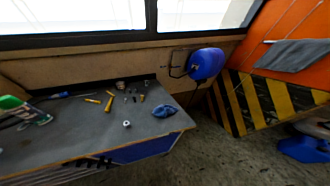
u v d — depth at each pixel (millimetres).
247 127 922
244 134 965
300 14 523
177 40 656
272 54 614
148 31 602
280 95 663
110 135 347
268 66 648
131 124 388
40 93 675
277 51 591
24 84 644
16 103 332
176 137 547
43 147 322
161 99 540
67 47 528
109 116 440
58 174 417
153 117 416
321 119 986
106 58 653
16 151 315
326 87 497
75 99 605
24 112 353
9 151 317
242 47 818
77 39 526
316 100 533
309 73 536
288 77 612
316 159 758
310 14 496
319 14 474
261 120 801
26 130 396
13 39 465
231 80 973
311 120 983
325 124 903
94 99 589
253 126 869
